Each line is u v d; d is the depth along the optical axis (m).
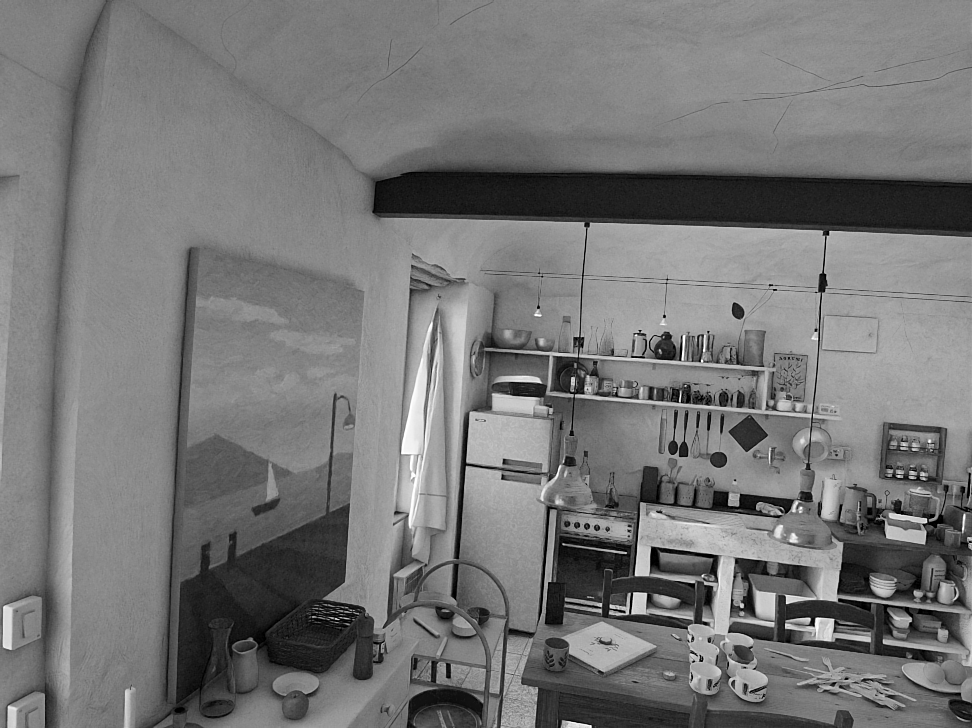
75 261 1.151
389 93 1.883
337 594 2.276
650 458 4.332
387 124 2.029
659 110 1.917
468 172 2.257
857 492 3.747
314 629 1.919
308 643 1.820
